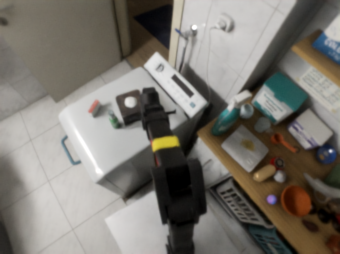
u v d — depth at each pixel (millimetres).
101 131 834
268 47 647
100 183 806
